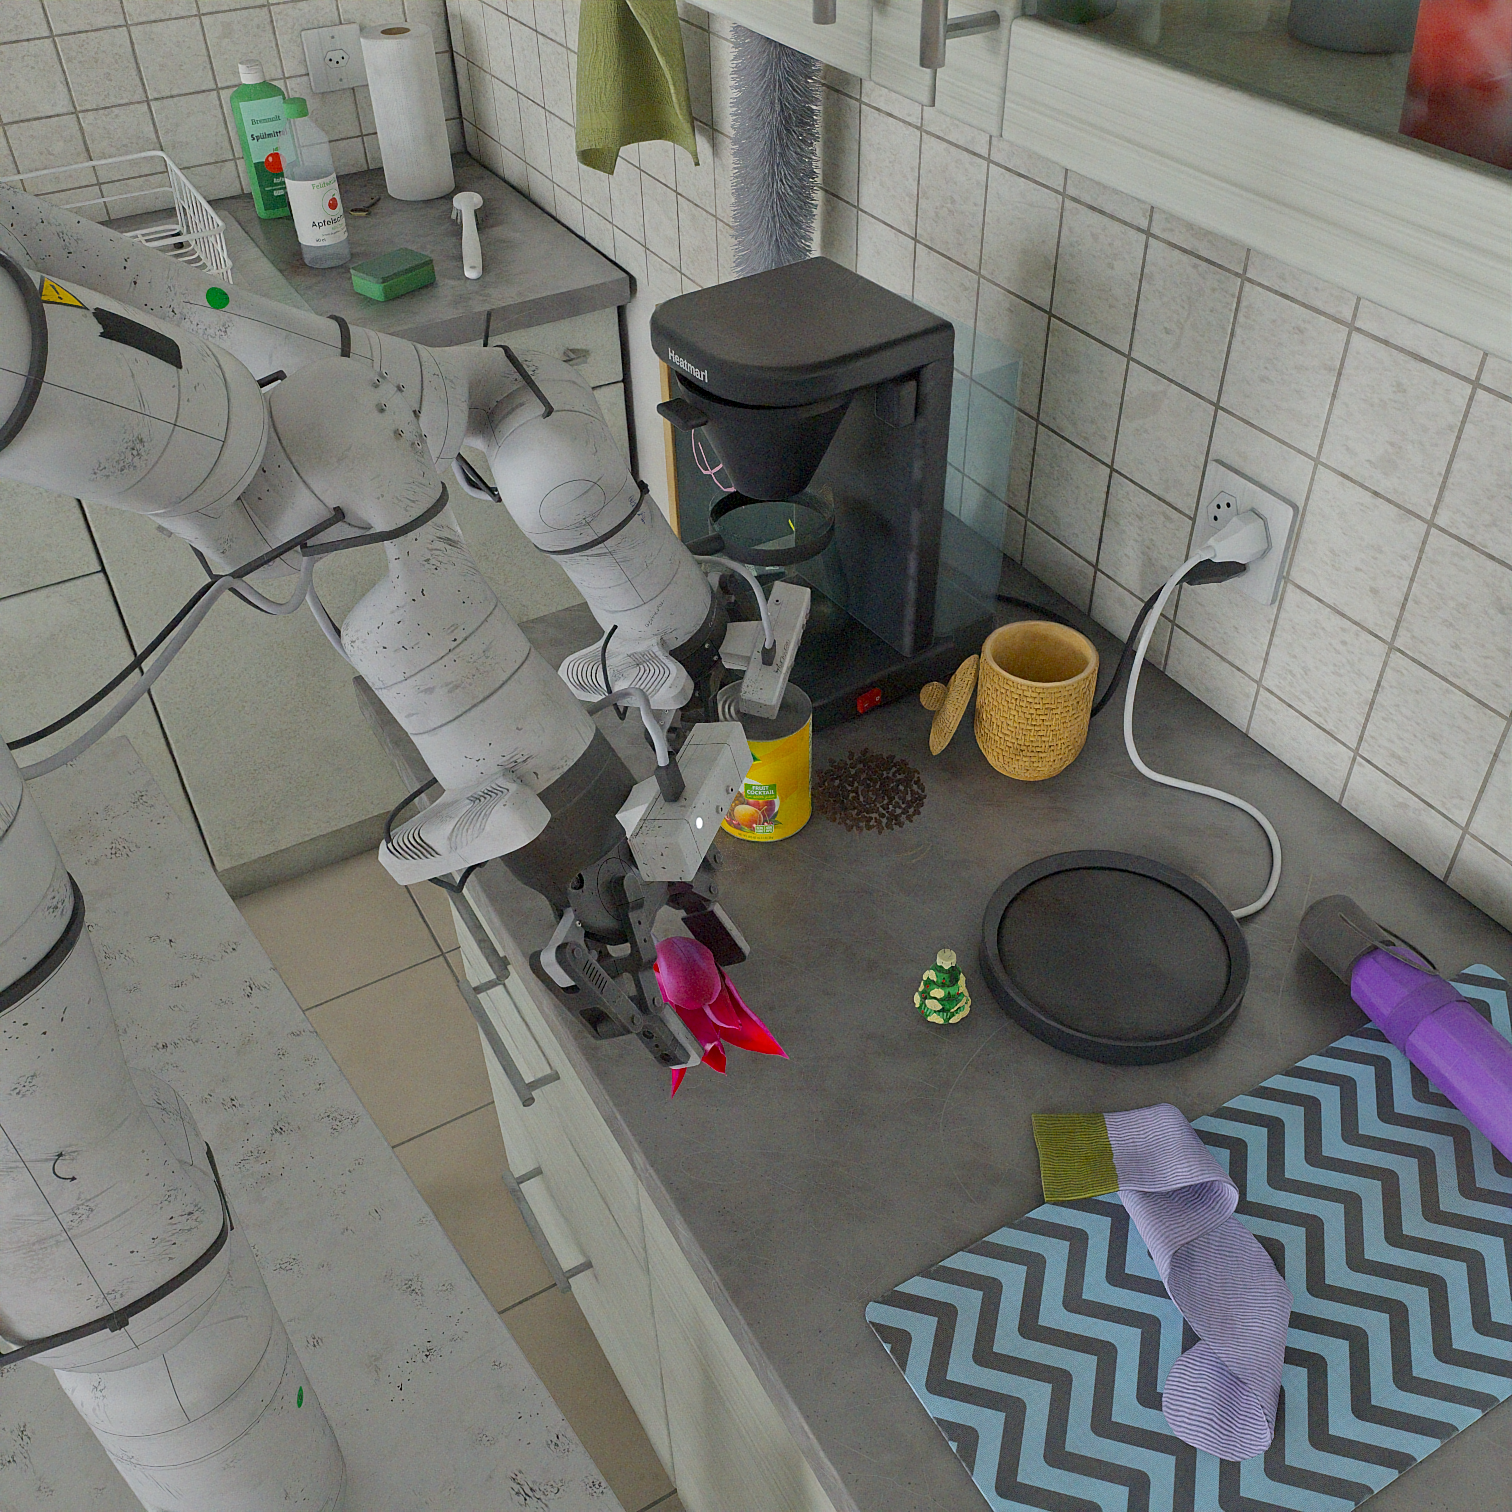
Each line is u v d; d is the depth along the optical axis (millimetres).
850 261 1476
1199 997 964
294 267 2005
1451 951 1011
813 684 1191
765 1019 978
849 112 1389
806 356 1002
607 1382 1723
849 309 1060
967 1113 917
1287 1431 757
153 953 1093
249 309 684
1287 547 1080
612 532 823
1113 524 1253
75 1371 574
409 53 2067
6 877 445
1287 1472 741
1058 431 1275
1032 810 1131
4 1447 811
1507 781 981
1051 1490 737
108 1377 630
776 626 956
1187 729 1202
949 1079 937
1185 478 1155
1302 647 1106
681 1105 926
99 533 1832
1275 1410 753
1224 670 1192
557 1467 796
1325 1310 808
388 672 631
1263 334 1035
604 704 697
